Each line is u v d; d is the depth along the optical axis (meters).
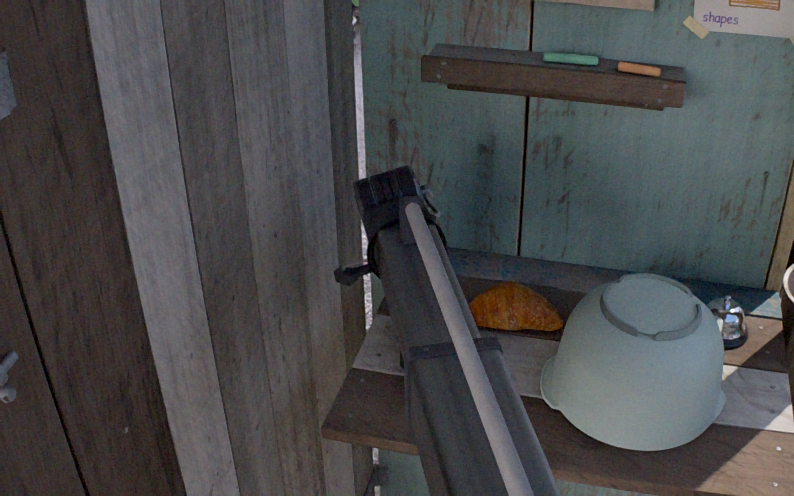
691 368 1.014
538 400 1.141
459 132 1.341
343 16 1.241
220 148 0.918
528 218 1.387
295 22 1.070
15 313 0.615
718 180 1.265
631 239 1.357
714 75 1.185
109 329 0.747
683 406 1.027
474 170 1.368
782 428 1.078
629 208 1.330
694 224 1.313
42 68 0.607
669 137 1.252
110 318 0.746
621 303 1.074
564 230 1.381
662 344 1.017
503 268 1.396
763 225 1.282
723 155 1.243
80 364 0.707
